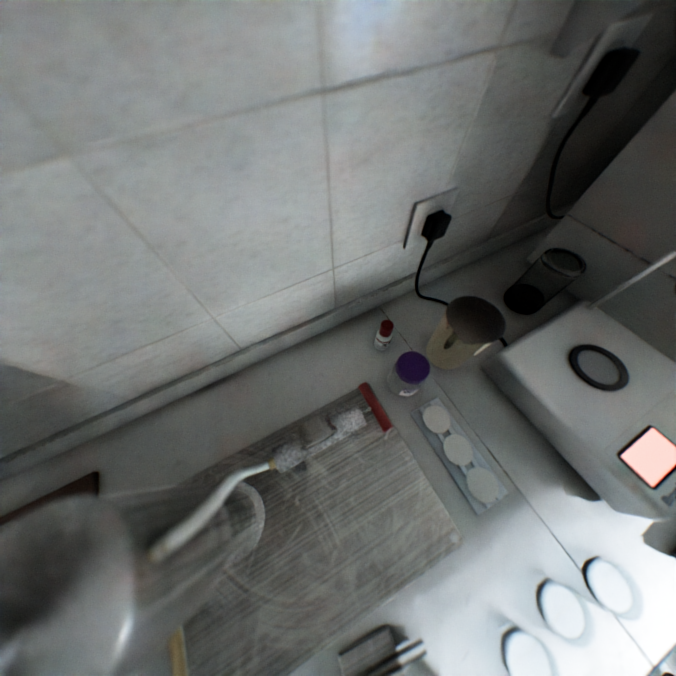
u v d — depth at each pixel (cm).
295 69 18.3
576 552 32.1
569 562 31.6
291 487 36.7
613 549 32.1
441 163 31.9
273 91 18.7
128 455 40.5
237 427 42.0
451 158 32.0
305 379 45.8
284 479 37.2
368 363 46.8
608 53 29.1
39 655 10.8
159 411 44.0
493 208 46.5
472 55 23.4
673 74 40.0
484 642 28.5
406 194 33.3
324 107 21.1
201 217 23.3
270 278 33.7
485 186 40.0
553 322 41.6
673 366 36.8
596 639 28.3
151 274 25.4
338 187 27.7
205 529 20.2
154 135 17.6
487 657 28.0
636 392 35.2
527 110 31.7
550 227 63.7
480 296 53.6
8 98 13.7
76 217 19.1
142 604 13.2
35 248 19.4
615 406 34.3
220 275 29.5
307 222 29.4
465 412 41.5
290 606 30.3
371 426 40.5
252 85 17.9
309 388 44.9
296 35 17.0
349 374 45.9
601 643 28.1
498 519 34.1
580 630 28.5
